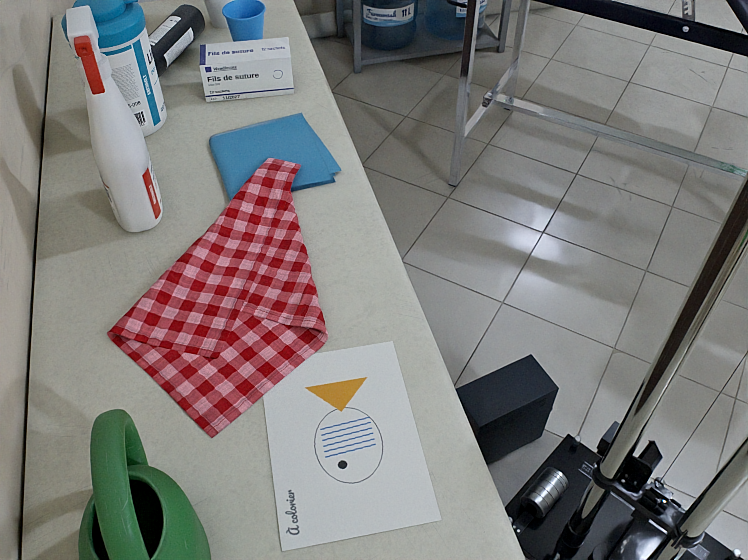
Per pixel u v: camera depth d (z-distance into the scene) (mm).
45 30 1206
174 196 945
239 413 722
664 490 1092
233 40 1150
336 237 894
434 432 711
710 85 2532
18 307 778
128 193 847
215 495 664
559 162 2227
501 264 1932
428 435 709
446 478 678
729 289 1876
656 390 952
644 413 996
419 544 635
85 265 860
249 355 771
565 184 2157
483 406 1396
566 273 1912
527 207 2086
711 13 2896
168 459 689
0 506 613
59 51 1193
